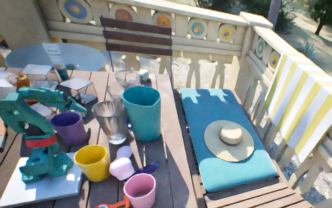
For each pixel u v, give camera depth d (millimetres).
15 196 485
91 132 699
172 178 653
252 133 1510
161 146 738
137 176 531
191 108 1529
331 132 1037
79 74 913
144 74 992
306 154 1155
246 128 1535
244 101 2026
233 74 2026
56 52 782
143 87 679
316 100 1050
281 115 1356
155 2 1320
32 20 1098
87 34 1270
